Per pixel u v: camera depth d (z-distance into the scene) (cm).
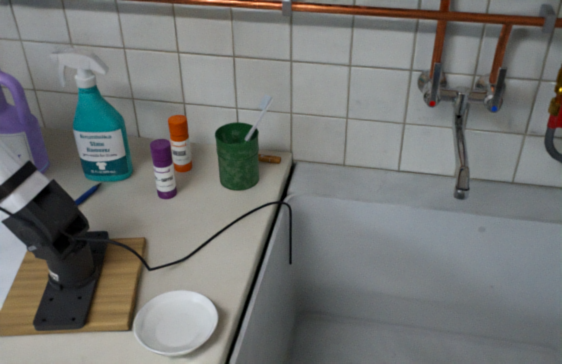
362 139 118.1
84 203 108.4
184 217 105.0
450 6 100.1
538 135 110.5
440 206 110.6
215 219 104.5
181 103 121.5
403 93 110.8
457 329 123.9
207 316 84.6
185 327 83.9
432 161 117.9
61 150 123.3
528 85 105.3
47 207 81.4
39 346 81.9
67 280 85.9
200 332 82.9
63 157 121.1
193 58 115.0
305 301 127.9
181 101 121.1
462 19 95.7
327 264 121.5
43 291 87.9
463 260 114.5
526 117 108.8
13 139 108.3
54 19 115.9
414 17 97.1
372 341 123.7
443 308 121.7
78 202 107.4
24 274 90.8
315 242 119.1
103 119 106.3
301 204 114.8
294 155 123.4
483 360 119.7
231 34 110.7
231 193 110.8
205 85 117.9
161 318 85.1
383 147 118.2
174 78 118.4
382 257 117.8
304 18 106.2
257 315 93.6
